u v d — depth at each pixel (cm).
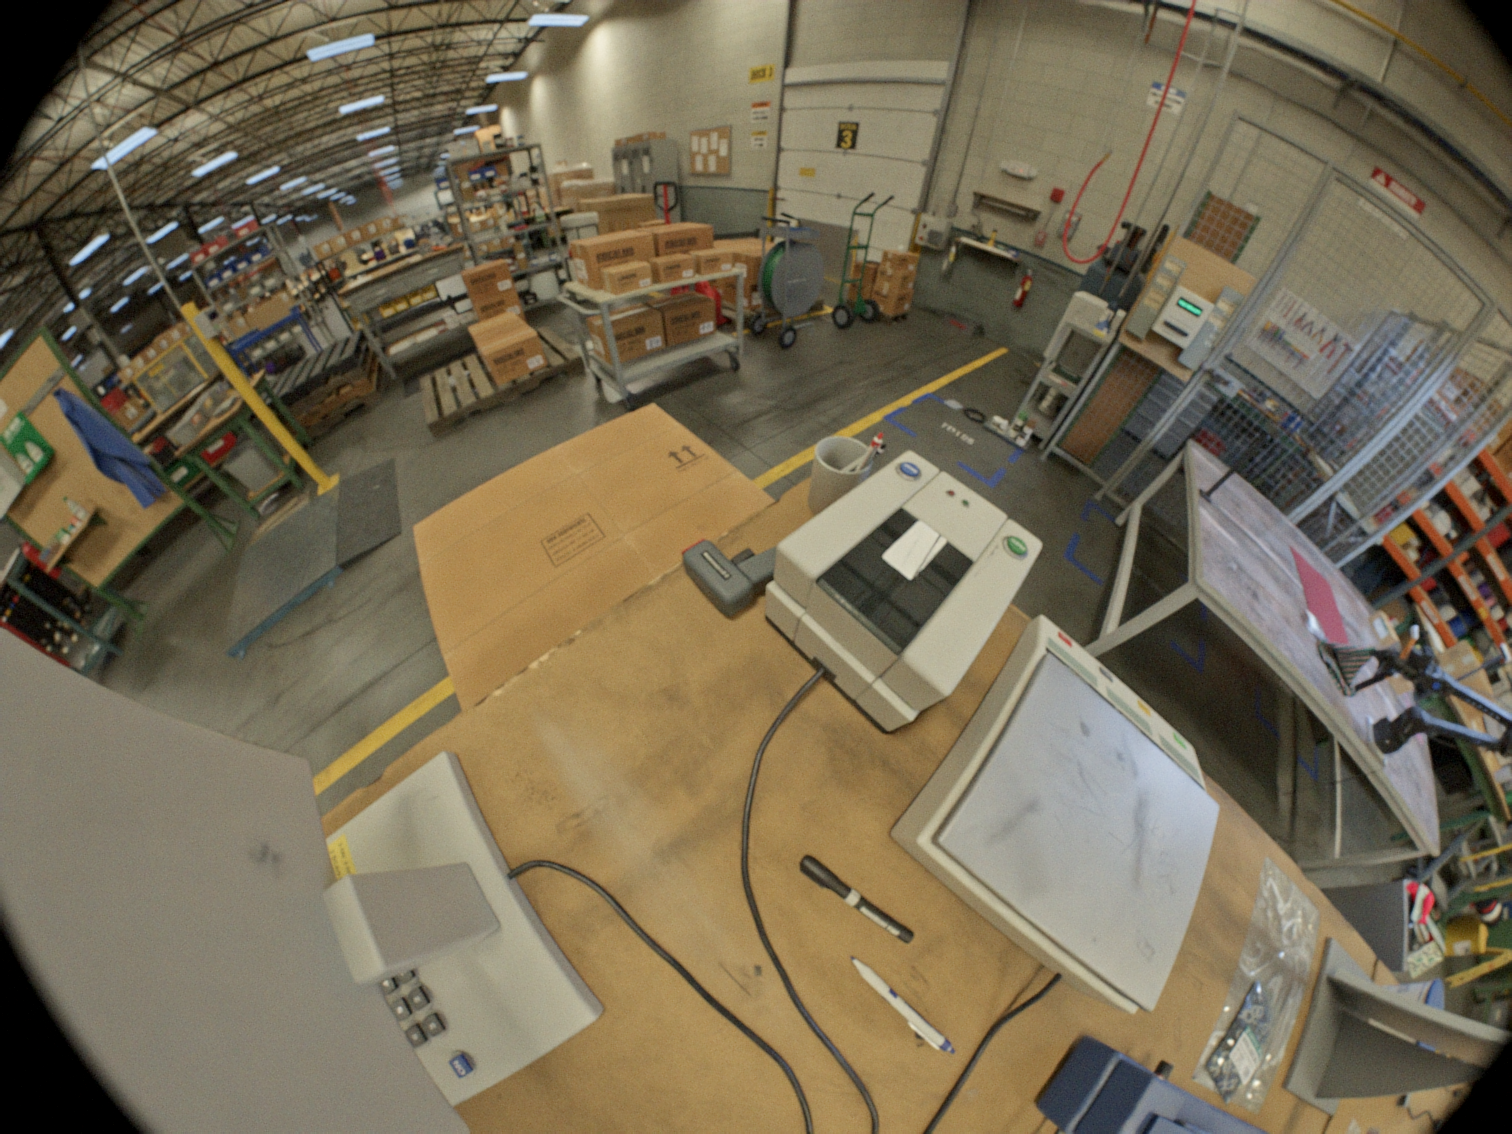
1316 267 106.6
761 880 27.2
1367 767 41.4
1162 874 18.8
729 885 26.7
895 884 27.4
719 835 29.4
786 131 348.5
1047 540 177.4
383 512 150.7
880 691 31.0
